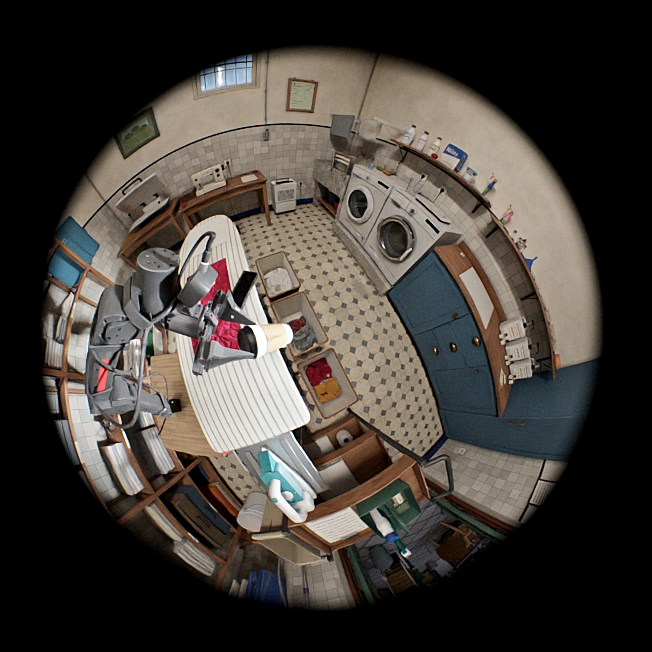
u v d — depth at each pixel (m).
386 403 1.260
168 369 0.402
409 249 0.964
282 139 0.805
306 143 0.954
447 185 0.623
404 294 1.298
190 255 0.139
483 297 0.714
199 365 0.150
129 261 0.647
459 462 0.662
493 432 0.501
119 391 0.091
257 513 0.504
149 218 0.589
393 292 1.422
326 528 0.229
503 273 0.572
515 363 0.536
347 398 1.051
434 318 1.058
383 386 1.308
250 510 0.513
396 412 1.242
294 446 0.364
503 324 0.639
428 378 1.400
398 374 1.365
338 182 1.217
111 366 0.060
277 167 1.204
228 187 0.932
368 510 0.226
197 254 0.482
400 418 1.226
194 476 0.603
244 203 1.533
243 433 0.334
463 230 0.773
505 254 0.484
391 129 0.525
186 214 0.877
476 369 0.731
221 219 0.568
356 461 0.633
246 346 0.237
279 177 1.376
